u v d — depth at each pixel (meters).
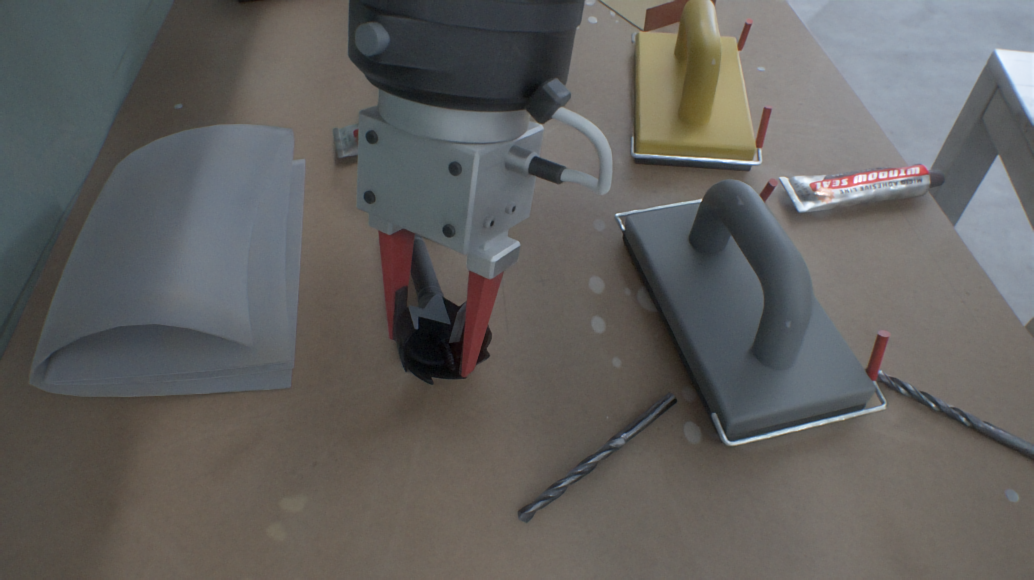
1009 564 0.325
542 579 0.324
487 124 0.285
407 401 0.389
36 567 0.328
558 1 0.257
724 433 0.354
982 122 0.688
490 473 0.360
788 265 0.346
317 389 0.394
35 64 0.465
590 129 0.270
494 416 0.382
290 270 0.447
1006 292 1.560
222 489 0.354
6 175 0.427
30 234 0.447
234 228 0.441
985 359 0.404
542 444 0.371
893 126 1.974
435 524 0.342
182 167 0.446
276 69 0.615
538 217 0.486
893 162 0.524
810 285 0.349
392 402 0.388
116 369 0.380
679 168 0.520
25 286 0.438
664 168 0.520
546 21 0.258
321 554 0.332
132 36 0.611
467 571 0.327
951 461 0.361
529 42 0.260
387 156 0.306
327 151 0.537
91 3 0.543
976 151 0.713
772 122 0.557
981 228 1.698
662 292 0.412
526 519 0.340
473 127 0.284
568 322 0.425
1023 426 0.374
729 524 0.341
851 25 2.355
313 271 0.454
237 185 0.460
